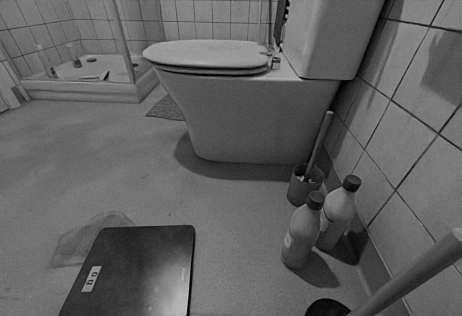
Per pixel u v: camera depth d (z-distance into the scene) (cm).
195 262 59.5
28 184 82.4
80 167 90.8
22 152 98.6
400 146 46.2
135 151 100.3
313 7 53.3
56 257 60.1
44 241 63.8
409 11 45.5
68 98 143.3
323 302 48.4
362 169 59.6
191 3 167.8
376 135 54.3
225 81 64.7
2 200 76.0
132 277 54.0
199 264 59.0
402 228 44.6
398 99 47.4
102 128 116.7
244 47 75.4
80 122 121.7
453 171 34.8
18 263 58.6
